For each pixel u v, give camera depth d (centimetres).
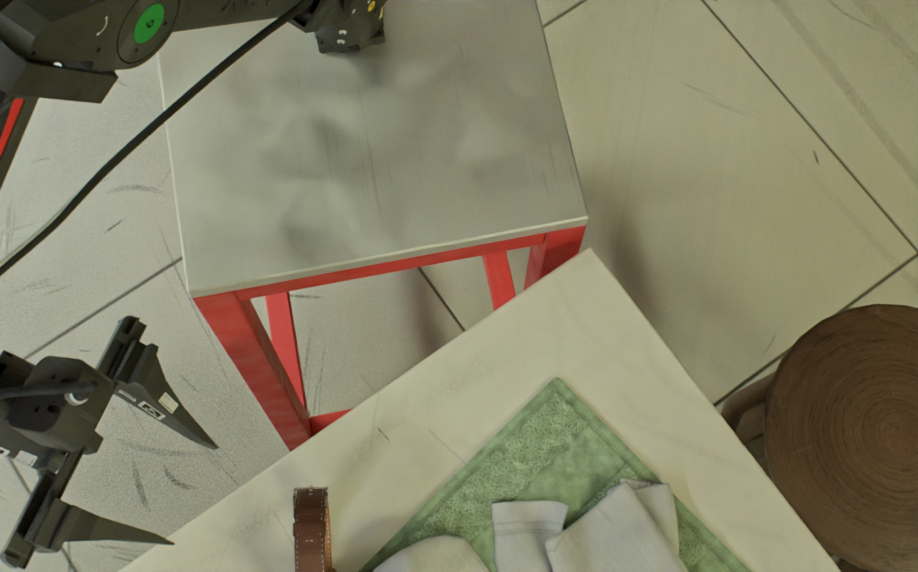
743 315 177.4
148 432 170.5
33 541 75.9
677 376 96.0
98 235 179.6
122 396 85.0
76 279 177.4
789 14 193.4
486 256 157.8
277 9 83.1
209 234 95.4
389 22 101.6
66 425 70.7
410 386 95.4
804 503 124.3
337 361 174.2
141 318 175.8
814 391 128.0
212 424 171.1
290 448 150.8
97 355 174.0
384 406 94.9
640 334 97.1
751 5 193.8
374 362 174.3
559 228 97.2
